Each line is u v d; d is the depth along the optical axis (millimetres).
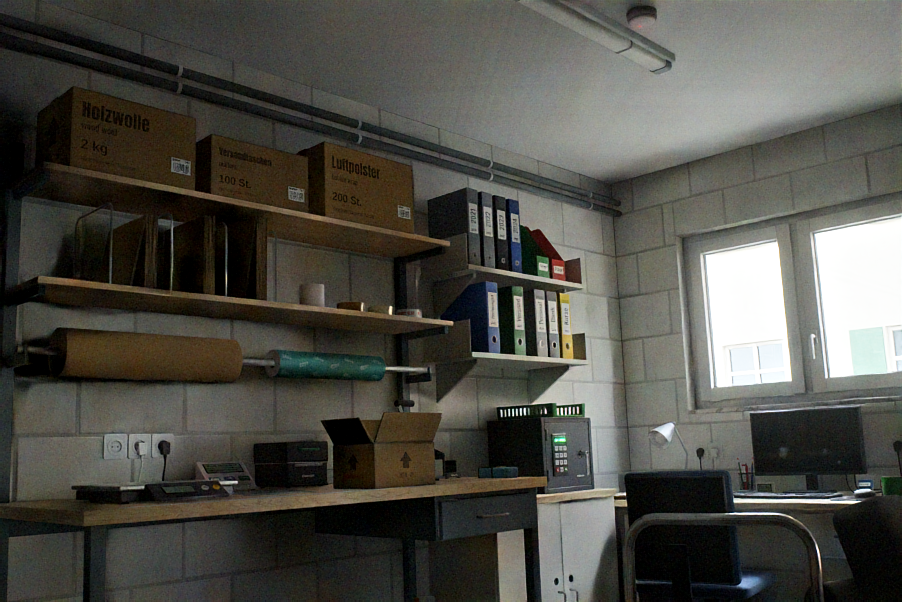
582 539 3914
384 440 2778
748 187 4625
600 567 3979
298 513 3350
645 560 3411
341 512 3211
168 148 2828
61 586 2689
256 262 3003
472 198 3903
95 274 2911
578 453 4078
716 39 3389
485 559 3554
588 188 5078
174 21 3091
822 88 3903
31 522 2602
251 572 3171
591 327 4903
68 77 2939
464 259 3794
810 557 1699
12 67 2806
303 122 3561
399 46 3359
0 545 2530
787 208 4462
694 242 4905
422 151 4128
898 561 1834
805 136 4426
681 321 4837
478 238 3893
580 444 4109
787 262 4492
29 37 2860
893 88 3925
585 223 5006
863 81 3837
